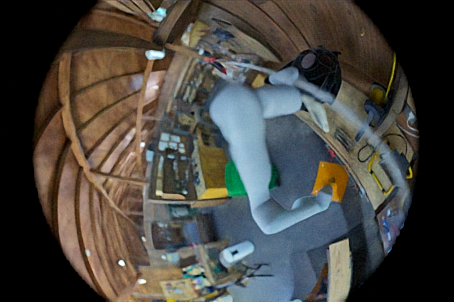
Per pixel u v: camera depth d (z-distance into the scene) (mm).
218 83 4659
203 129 3881
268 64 1476
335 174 948
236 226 2289
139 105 2791
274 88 188
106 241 848
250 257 1665
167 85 4489
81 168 819
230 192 1523
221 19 606
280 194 1625
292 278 746
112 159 2228
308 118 707
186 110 5839
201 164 2381
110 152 2002
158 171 1946
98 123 1288
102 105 1242
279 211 240
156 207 3592
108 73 990
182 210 3761
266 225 228
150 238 2526
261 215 259
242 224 2154
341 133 471
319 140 1230
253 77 1489
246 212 2152
